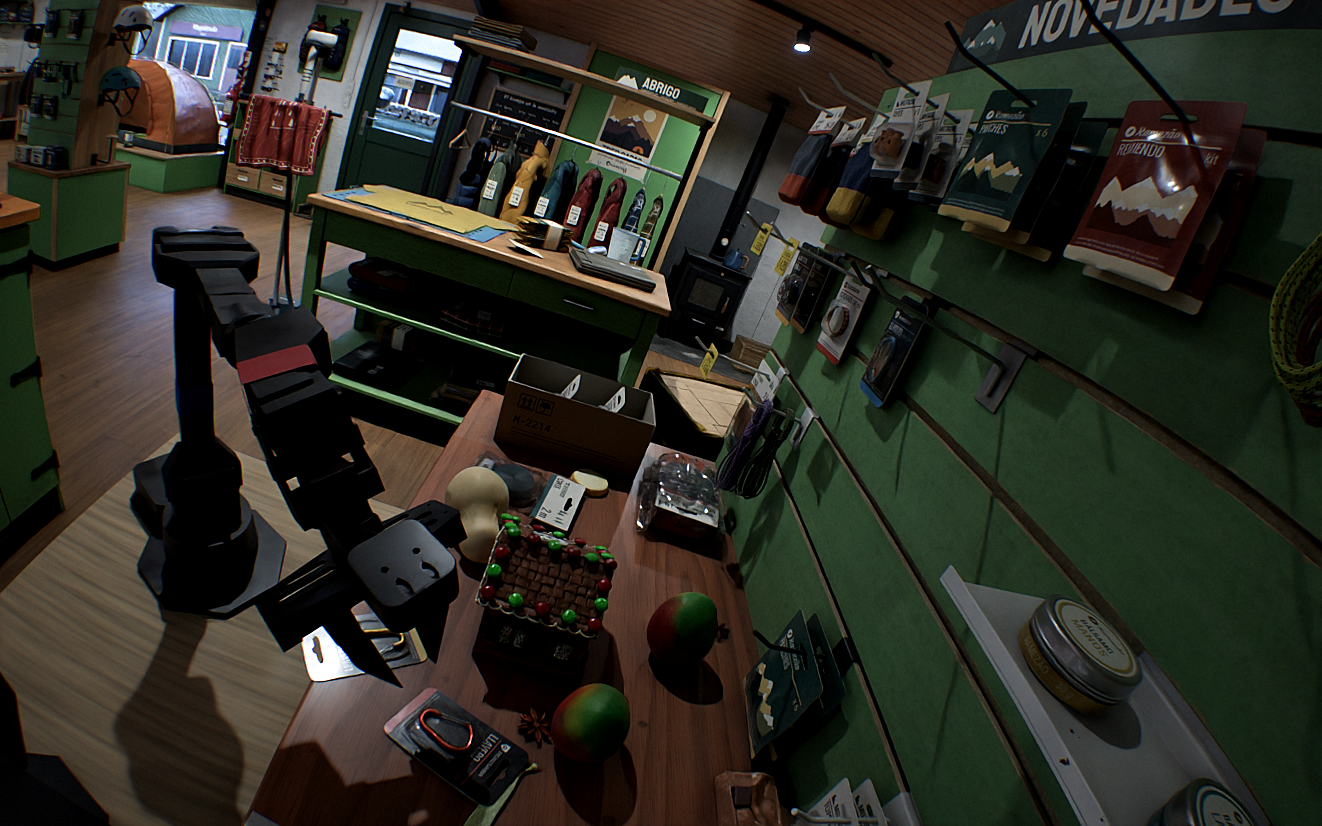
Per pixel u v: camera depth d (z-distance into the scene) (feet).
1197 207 0.629
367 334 7.885
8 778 0.234
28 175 5.194
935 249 1.701
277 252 10.721
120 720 1.133
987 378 1.294
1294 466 0.489
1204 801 0.347
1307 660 0.379
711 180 15.400
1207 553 0.610
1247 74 0.585
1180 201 0.661
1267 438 0.548
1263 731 0.402
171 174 11.498
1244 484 0.597
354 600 0.991
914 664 1.216
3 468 2.429
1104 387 0.925
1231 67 0.623
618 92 7.787
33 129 5.144
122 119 12.180
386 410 7.177
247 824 0.816
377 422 6.847
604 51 10.841
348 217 5.560
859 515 1.704
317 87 13.272
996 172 1.120
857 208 1.895
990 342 1.325
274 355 0.943
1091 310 0.999
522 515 2.267
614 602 2.014
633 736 1.505
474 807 1.126
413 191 15.076
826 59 10.555
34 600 1.217
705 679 1.818
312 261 5.722
